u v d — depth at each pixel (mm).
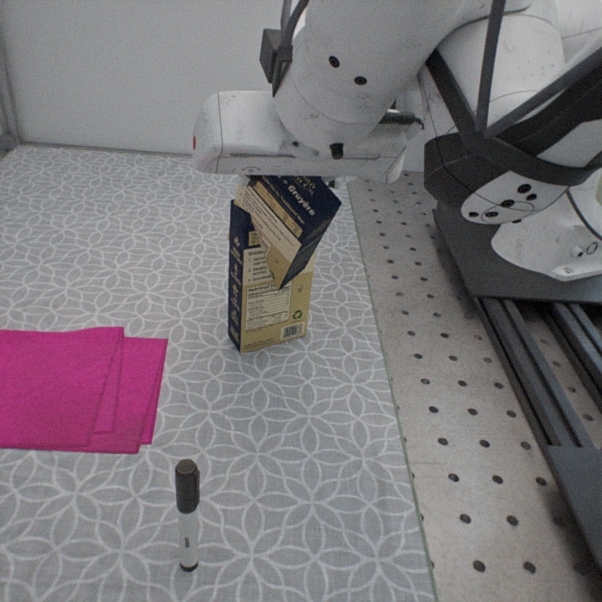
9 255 931
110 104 1289
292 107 438
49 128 1317
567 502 619
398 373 775
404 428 693
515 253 951
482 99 317
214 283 915
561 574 555
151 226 1051
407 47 348
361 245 1060
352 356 794
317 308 882
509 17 361
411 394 743
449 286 969
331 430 679
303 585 523
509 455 673
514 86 349
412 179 1347
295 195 578
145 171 1251
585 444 642
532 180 350
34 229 1006
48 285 872
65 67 1243
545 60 358
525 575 551
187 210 1116
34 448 620
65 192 1134
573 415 679
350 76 376
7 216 1036
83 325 801
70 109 1293
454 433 694
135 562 528
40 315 811
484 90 313
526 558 565
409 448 668
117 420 662
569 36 762
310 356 787
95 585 507
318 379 750
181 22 1197
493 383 775
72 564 521
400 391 746
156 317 830
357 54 357
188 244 1009
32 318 804
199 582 517
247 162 526
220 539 553
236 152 511
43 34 1205
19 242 967
